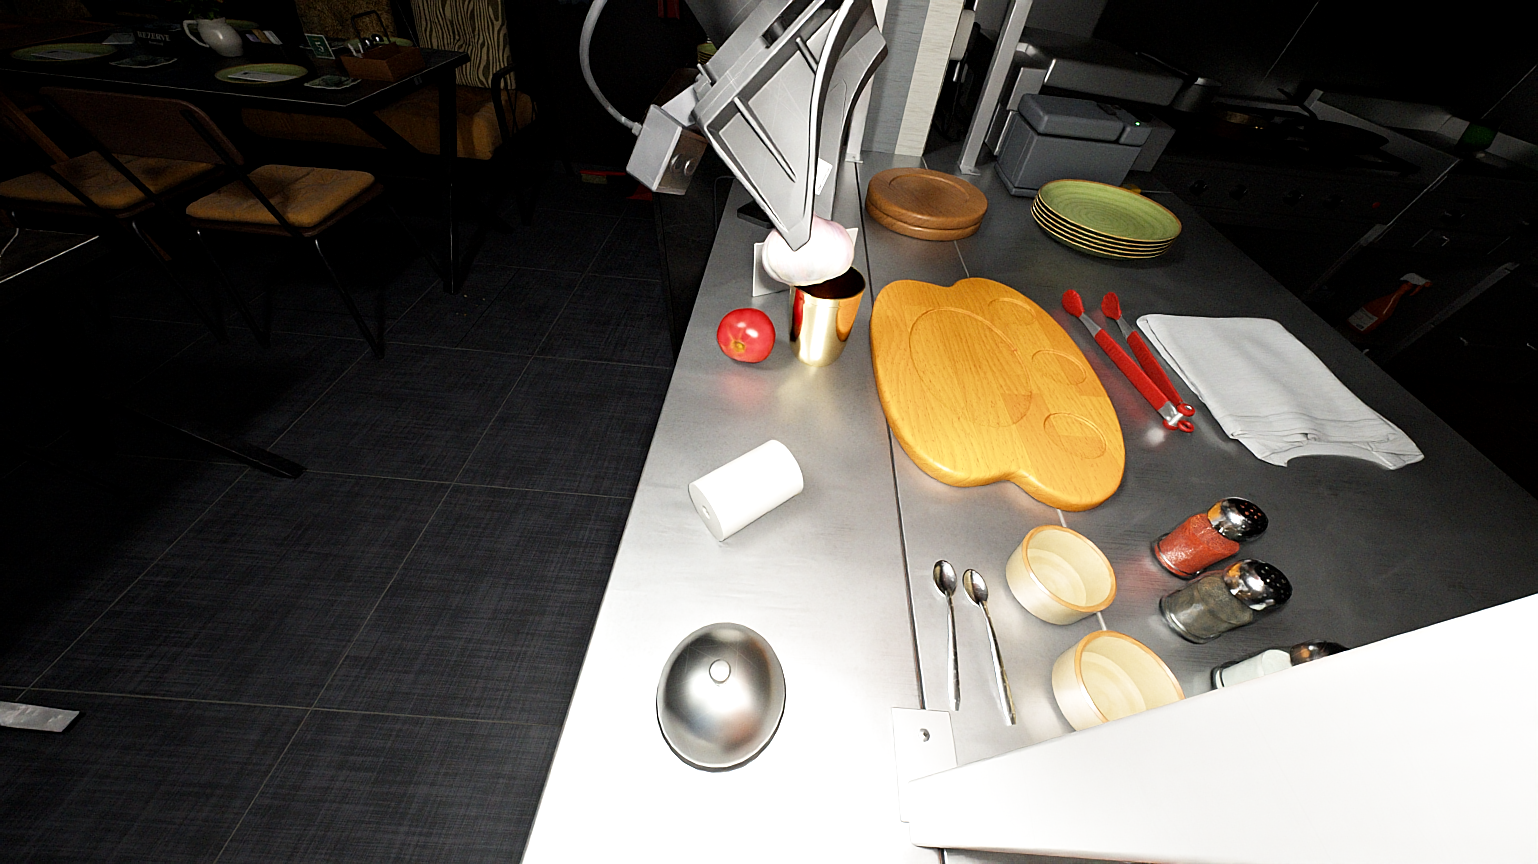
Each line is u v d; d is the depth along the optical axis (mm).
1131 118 861
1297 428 515
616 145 2818
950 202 799
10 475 1339
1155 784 116
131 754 964
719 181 1141
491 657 1134
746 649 298
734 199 822
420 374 1724
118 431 1462
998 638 358
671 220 1220
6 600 1130
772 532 401
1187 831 107
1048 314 625
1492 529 469
